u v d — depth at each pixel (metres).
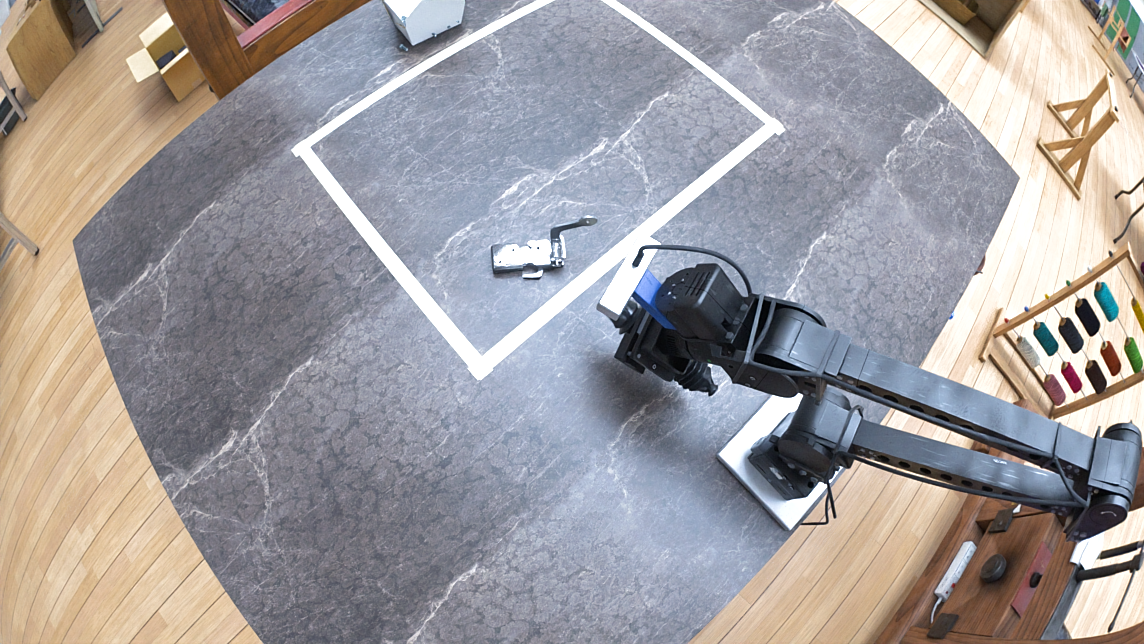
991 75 2.402
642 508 0.745
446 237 0.862
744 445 0.764
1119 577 1.433
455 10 0.974
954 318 1.839
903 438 0.538
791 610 1.488
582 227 0.879
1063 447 0.335
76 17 2.385
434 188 0.890
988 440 0.363
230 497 0.711
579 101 0.963
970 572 1.207
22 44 1.533
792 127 0.977
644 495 0.751
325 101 0.946
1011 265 1.948
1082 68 2.815
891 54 1.092
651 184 0.912
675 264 0.866
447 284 0.837
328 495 0.726
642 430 0.781
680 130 0.954
